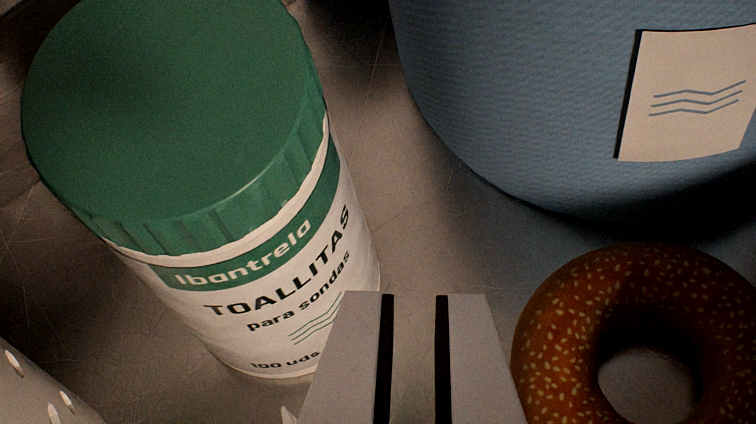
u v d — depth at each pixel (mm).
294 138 282
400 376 420
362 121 467
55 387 370
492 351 162
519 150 400
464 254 437
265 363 402
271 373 416
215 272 311
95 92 293
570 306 387
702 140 361
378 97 471
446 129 438
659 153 369
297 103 284
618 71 325
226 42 294
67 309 450
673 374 407
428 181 452
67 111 292
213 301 334
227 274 314
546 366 381
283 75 288
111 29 301
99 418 417
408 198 450
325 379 156
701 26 298
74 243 461
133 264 317
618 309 389
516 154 404
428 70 407
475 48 353
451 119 423
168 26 299
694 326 386
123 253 311
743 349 375
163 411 427
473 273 433
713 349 382
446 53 375
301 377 425
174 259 301
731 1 287
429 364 421
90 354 440
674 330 395
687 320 387
